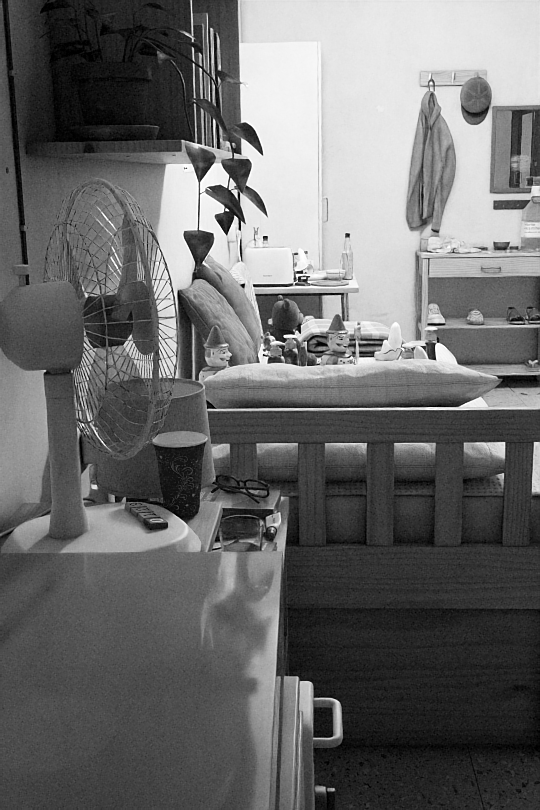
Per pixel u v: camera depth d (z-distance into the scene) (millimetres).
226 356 2650
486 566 2003
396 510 2026
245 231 5248
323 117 5618
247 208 5219
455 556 2001
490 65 5509
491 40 5478
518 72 5511
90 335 1176
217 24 2506
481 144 5612
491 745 2136
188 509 1355
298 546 2015
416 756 2110
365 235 5764
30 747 705
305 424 1950
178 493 1344
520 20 5446
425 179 5516
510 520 1981
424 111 5479
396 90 5565
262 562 1603
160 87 1602
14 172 1406
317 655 2104
